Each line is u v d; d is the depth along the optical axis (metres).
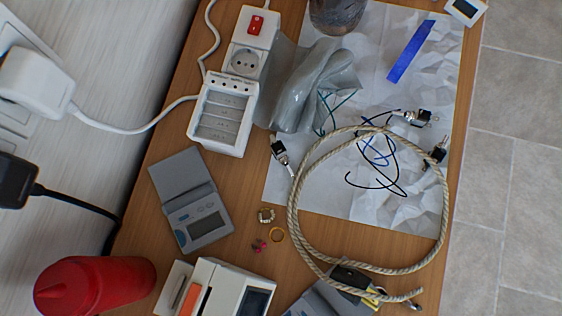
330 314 0.457
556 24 1.439
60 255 0.409
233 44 0.523
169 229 0.505
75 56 0.351
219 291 0.403
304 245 0.494
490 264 1.231
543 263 1.232
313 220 0.508
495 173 1.302
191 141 0.534
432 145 0.533
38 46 0.287
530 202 1.279
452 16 0.582
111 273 0.359
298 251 0.499
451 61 0.564
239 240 0.502
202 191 0.498
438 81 0.556
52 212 0.376
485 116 1.351
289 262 0.495
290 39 0.572
